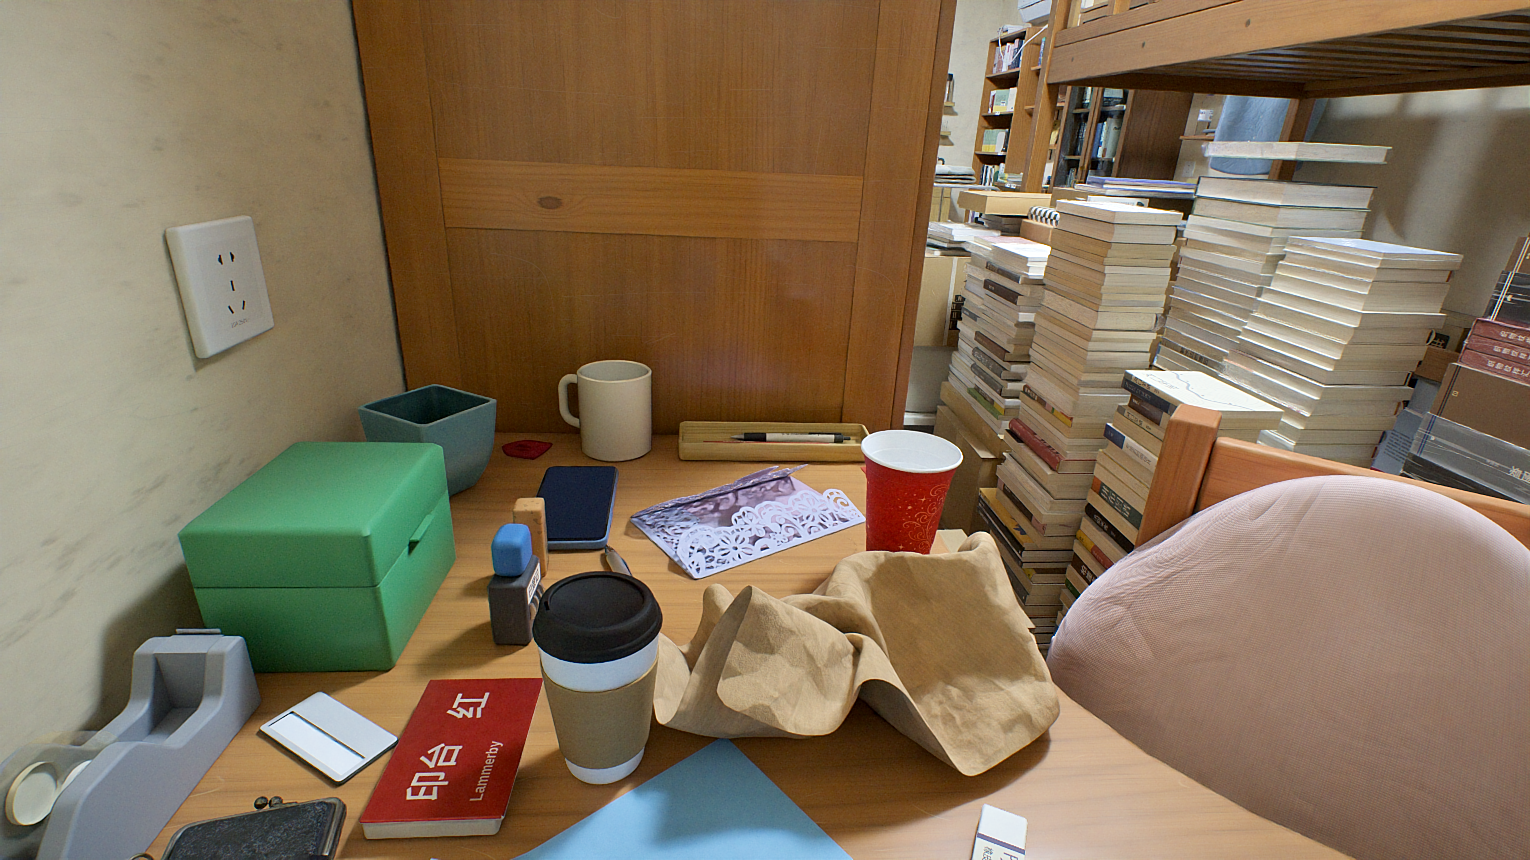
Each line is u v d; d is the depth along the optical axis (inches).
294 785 15.39
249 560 17.19
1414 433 67.91
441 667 18.94
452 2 27.83
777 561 24.46
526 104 29.33
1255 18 70.81
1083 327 54.13
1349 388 49.34
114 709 16.92
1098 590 23.50
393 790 14.69
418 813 14.23
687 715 15.86
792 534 25.71
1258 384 54.92
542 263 31.71
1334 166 127.87
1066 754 17.16
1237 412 44.96
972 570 18.58
